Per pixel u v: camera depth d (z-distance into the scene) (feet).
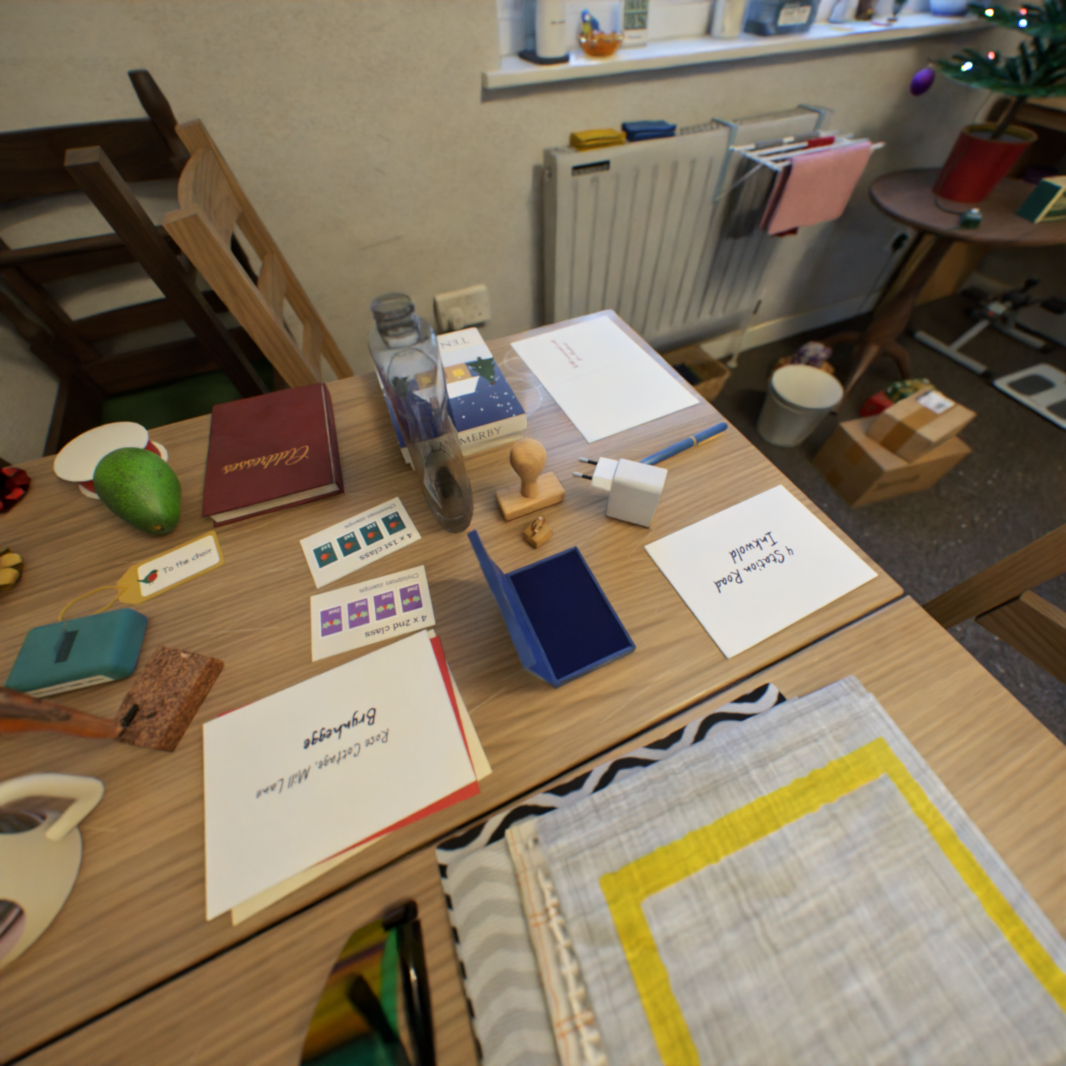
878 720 0.951
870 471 4.060
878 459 3.991
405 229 3.265
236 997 0.739
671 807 0.840
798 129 3.577
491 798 0.899
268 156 2.674
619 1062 0.656
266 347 1.704
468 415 1.406
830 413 5.150
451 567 1.217
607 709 0.996
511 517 1.282
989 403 5.251
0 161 2.203
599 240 3.591
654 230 3.726
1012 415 5.124
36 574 1.222
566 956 0.727
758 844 0.806
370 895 0.813
